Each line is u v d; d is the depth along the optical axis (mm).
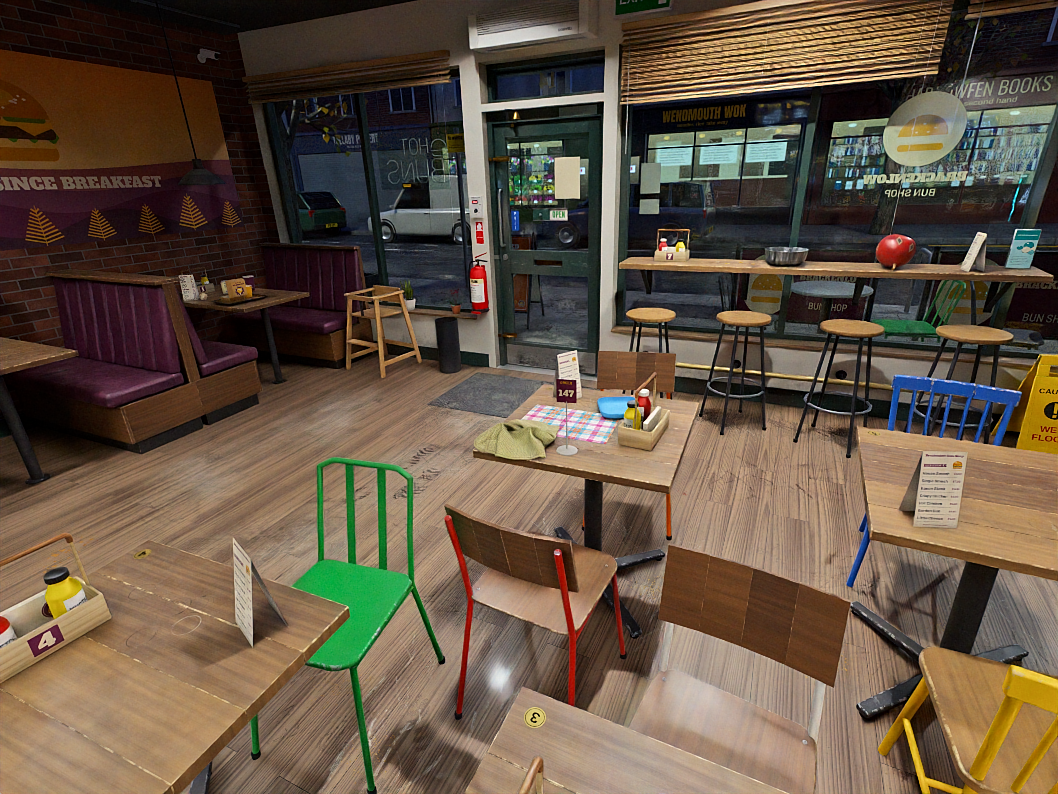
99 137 4295
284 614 1251
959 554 1395
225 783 1655
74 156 4168
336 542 2708
